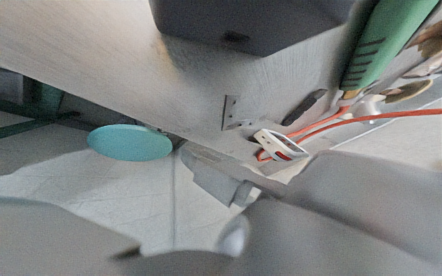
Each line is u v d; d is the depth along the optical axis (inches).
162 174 30.11
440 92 8.40
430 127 8.20
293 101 5.27
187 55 2.50
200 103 3.67
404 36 3.07
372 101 7.01
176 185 28.49
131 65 2.33
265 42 2.11
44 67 1.98
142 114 3.32
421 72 6.01
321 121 7.82
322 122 7.77
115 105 2.87
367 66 3.93
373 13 2.91
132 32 1.97
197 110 3.86
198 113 3.99
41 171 15.38
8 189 12.47
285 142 5.73
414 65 6.21
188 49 2.42
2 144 15.09
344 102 5.98
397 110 9.38
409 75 6.32
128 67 2.34
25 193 13.00
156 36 2.11
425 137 8.11
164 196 24.84
